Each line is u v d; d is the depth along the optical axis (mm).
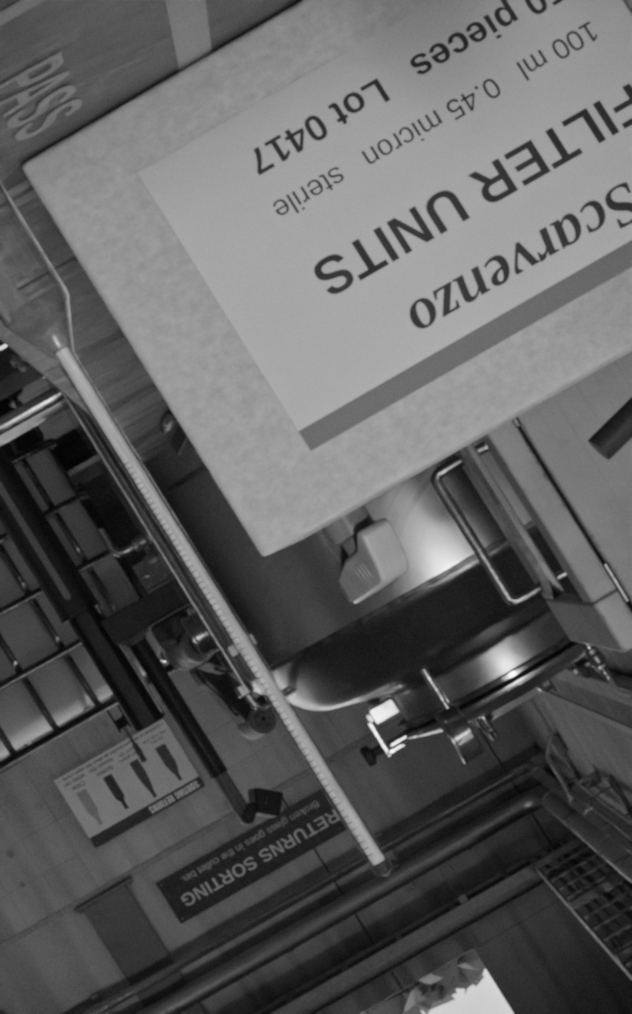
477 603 3291
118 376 1718
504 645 3424
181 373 880
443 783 12053
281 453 878
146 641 6753
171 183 879
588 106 869
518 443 2217
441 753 12058
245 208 877
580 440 2218
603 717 7791
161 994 11977
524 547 2539
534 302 871
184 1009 11863
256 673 697
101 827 12019
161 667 6747
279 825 12027
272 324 877
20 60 746
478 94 872
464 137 872
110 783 12027
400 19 873
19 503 6648
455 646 3335
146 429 2258
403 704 3533
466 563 3252
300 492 877
